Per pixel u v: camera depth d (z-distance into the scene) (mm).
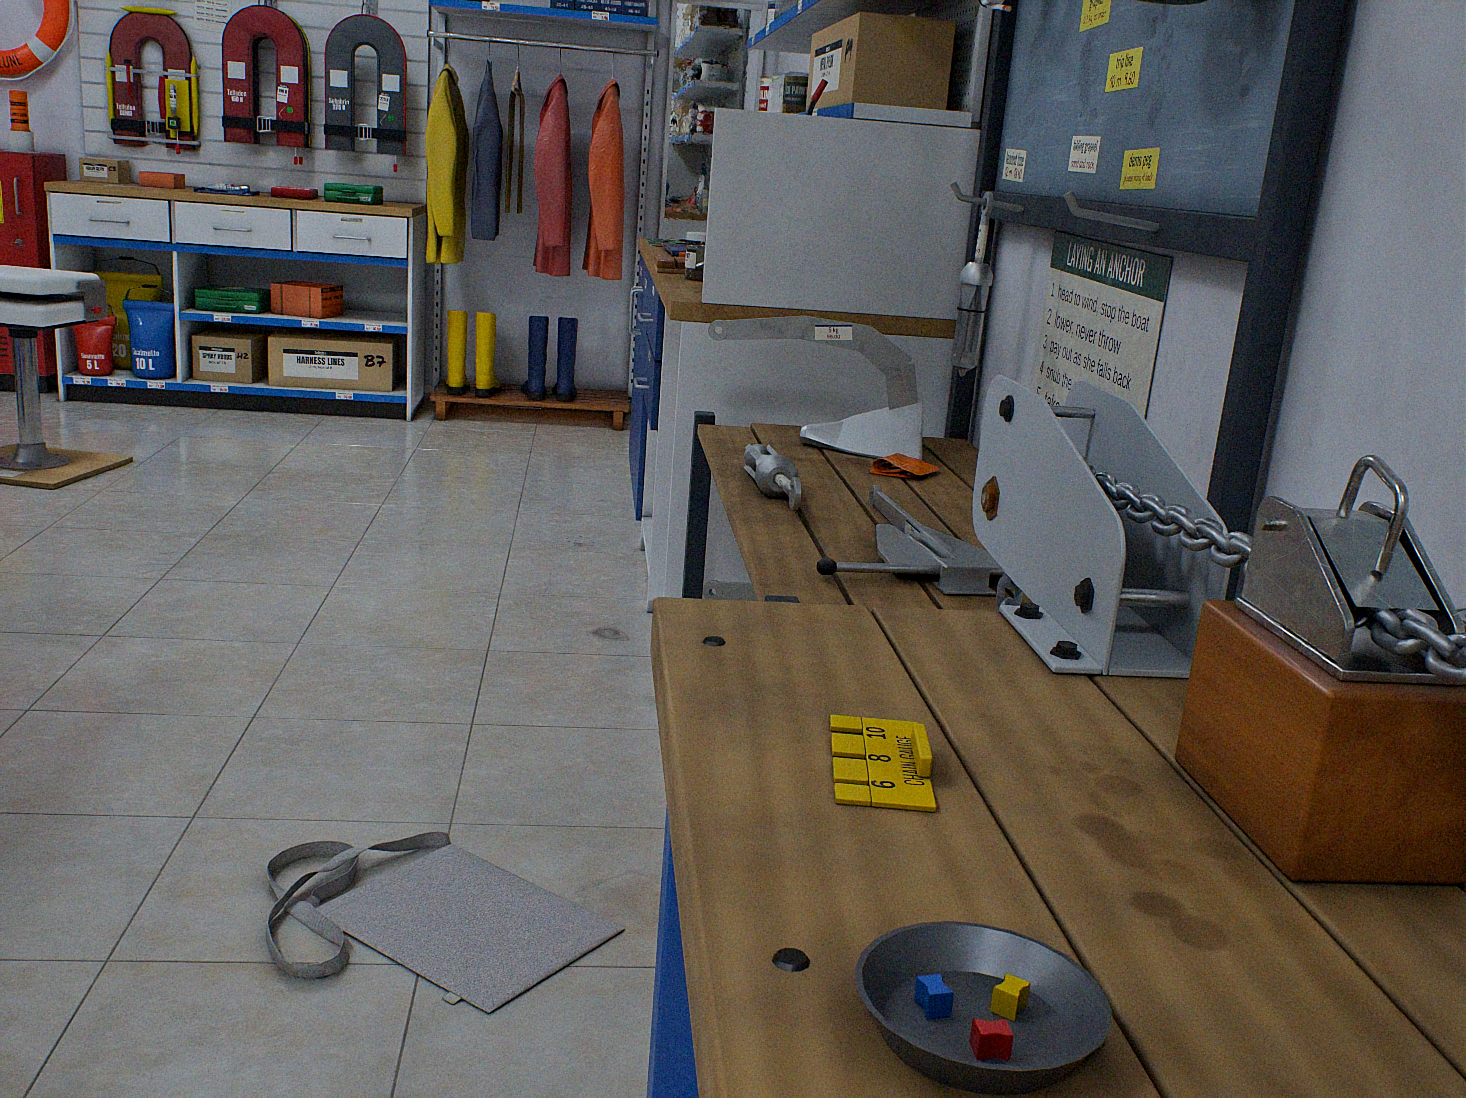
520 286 6309
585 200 6228
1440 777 694
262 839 2366
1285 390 1559
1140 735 885
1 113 5893
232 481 4713
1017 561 1188
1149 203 1907
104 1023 1855
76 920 2086
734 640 1000
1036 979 587
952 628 1066
